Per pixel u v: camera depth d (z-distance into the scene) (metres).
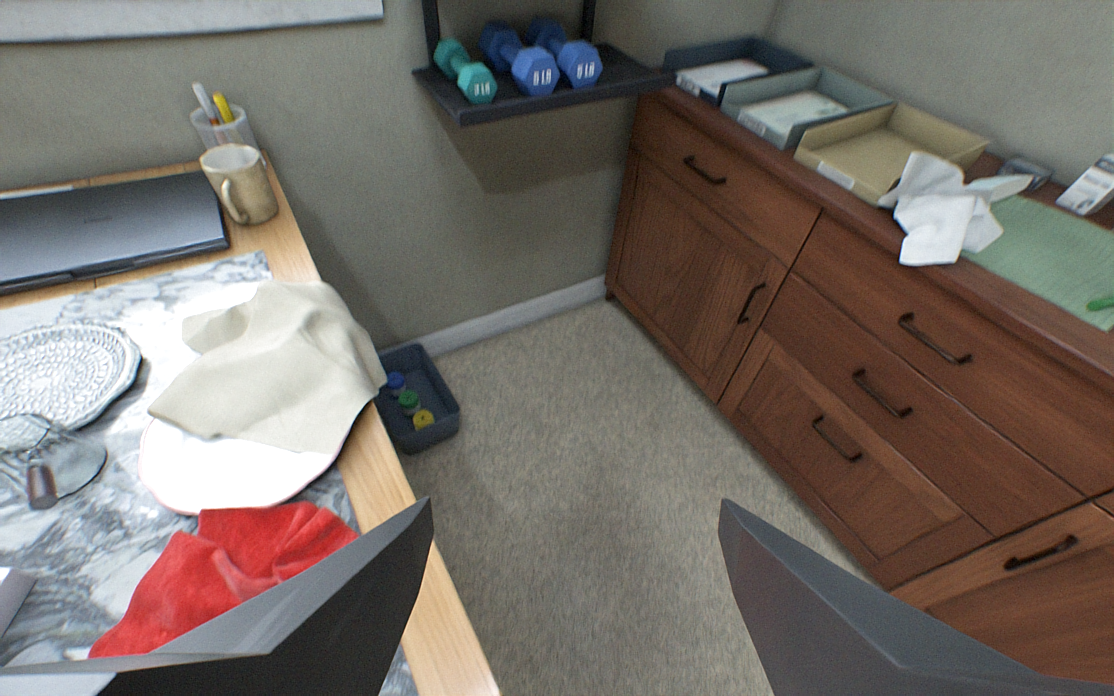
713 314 1.349
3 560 0.476
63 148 0.839
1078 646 0.860
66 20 0.736
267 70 0.893
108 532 0.496
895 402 0.968
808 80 1.195
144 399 0.595
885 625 0.071
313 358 0.614
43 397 0.582
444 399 1.487
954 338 0.835
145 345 0.647
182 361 0.634
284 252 0.782
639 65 1.067
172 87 0.848
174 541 0.471
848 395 1.056
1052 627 0.882
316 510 0.517
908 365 0.921
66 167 0.857
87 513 0.507
